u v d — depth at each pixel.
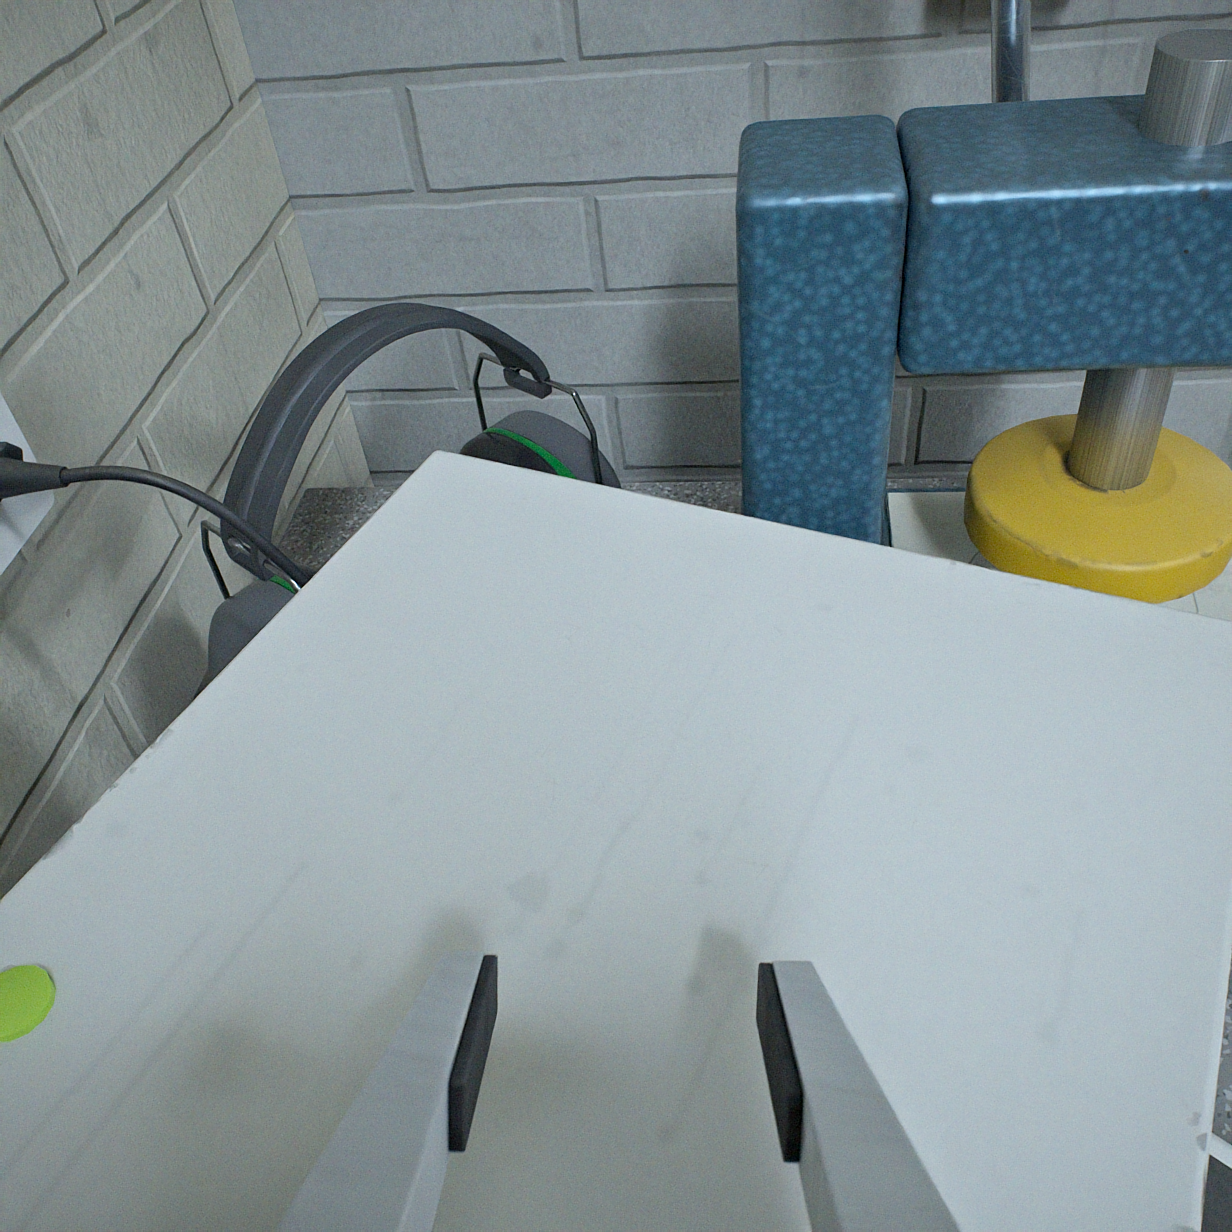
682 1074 0.184
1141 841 0.208
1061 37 0.653
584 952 0.202
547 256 0.777
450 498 0.305
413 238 0.778
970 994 0.190
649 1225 0.168
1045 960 0.193
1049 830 0.211
